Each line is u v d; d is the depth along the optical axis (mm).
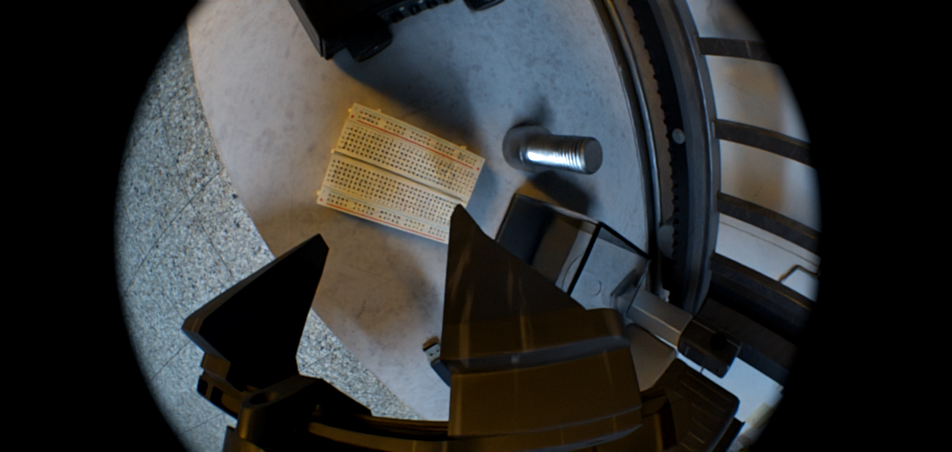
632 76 212
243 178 119
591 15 182
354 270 164
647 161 257
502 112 176
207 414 548
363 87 136
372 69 135
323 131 134
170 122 350
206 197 476
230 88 99
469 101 165
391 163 148
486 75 164
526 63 172
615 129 226
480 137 175
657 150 243
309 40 112
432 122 160
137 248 351
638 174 259
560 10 169
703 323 204
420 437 51
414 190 157
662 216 279
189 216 457
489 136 178
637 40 213
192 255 481
